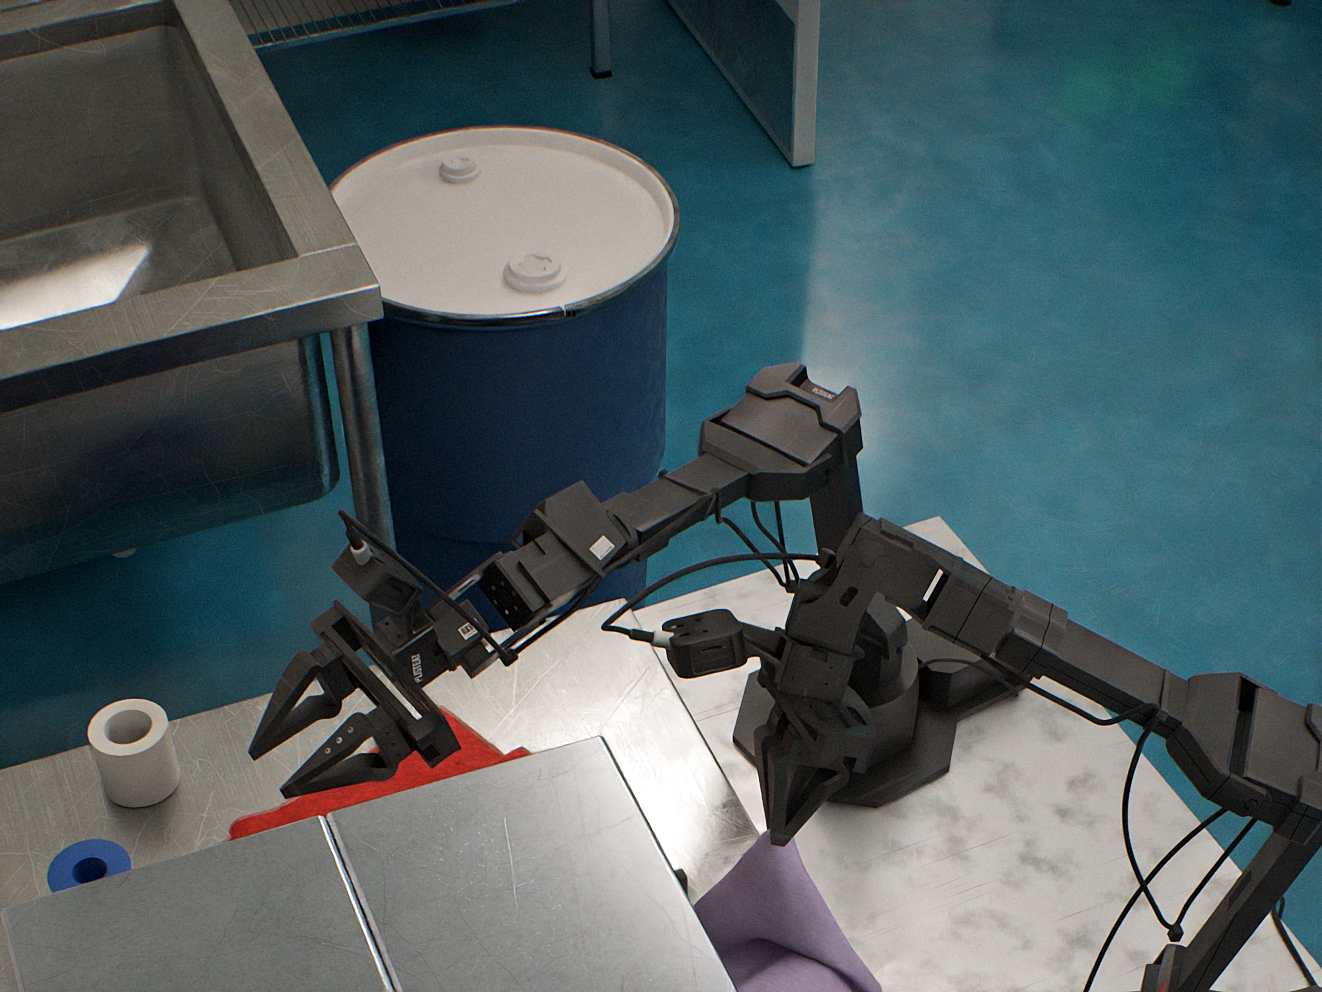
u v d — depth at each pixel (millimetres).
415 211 2402
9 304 2499
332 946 1132
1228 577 3093
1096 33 4089
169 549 3082
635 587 2729
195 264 2550
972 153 3788
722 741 2091
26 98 2453
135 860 1722
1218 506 3191
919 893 1979
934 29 4076
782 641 1448
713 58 3949
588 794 1202
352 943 1133
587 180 2454
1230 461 3258
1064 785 2066
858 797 2037
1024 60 4009
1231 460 3260
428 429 2398
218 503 2240
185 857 1168
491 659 1538
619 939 1139
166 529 2238
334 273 2058
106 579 3041
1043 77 3970
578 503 1569
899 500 3177
